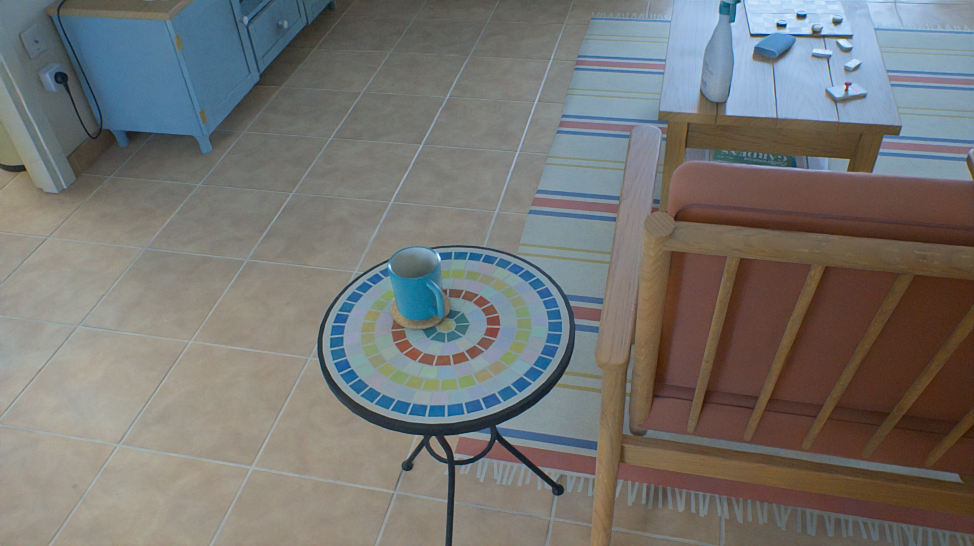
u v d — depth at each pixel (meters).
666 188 2.120
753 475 1.332
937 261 0.820
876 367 1.115
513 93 2.958
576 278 2.162
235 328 2.100
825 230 0.879
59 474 1.780
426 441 1.448
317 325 2.090
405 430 1.136
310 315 2.121
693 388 1.307
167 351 2.051
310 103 2.994
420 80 3.079
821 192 0.875
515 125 2.786
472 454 1.749
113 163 2.756
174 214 2.509
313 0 3.346
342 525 1.641
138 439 1.841
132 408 1.913
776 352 1.133
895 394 1.174
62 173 2.626
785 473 1.310
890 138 2.579
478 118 2.837
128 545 1.636
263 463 1.770
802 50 2.140
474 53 3.225
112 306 2.195
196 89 2.587
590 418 1.804
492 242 2.306
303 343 2.044
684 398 1.300
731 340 1.132
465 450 1.758
